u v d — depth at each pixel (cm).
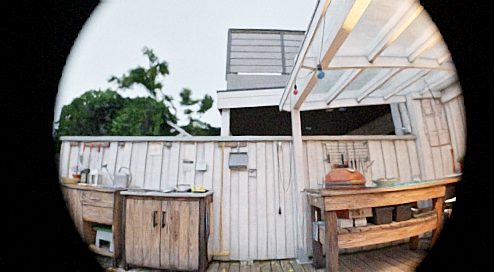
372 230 160.8
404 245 216.4
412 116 265.6
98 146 229.3
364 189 169.7
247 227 222.1
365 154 254.0
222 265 200.6
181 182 233.7
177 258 169.6
